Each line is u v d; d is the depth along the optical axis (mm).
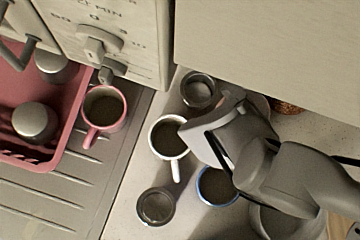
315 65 506
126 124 1251
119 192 1232
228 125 983
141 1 482
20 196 1225
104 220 1224
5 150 1212
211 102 1192
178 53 612
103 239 1220
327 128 1267
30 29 711
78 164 1237
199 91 1263
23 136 1176
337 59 474
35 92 1247
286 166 791
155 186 1237
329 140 1264
